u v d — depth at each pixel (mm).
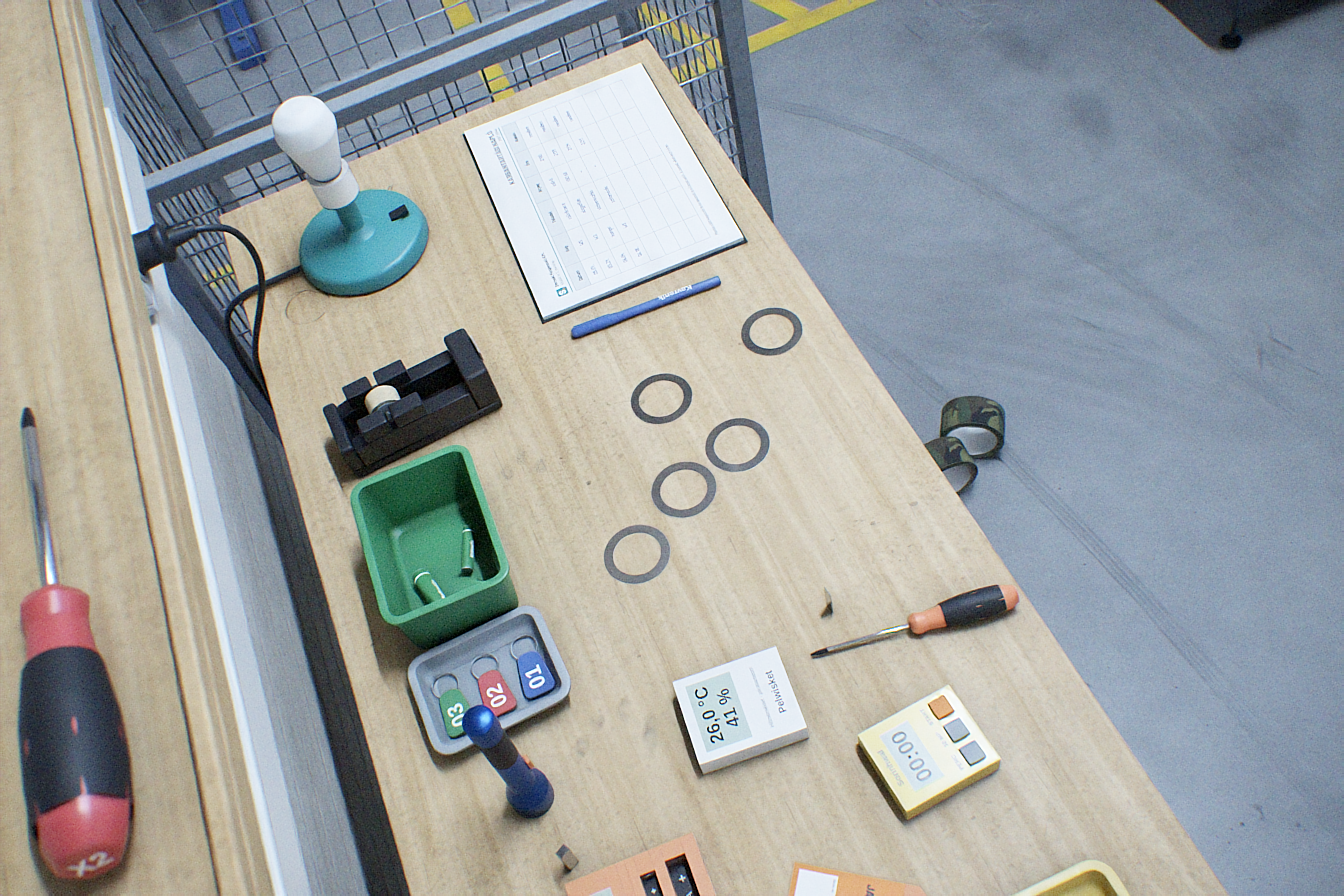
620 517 1128
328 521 1182
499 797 1003
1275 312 2201
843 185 2547
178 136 2026
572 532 1128
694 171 1344
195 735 417
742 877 936
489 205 1380
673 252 1285
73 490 499
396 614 1055
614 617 1074
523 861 971
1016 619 1010
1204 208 2354
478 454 1195
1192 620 1922
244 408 1565
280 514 1507
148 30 1946
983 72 2656
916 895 907
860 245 2452
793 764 976
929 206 2476
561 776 1004
